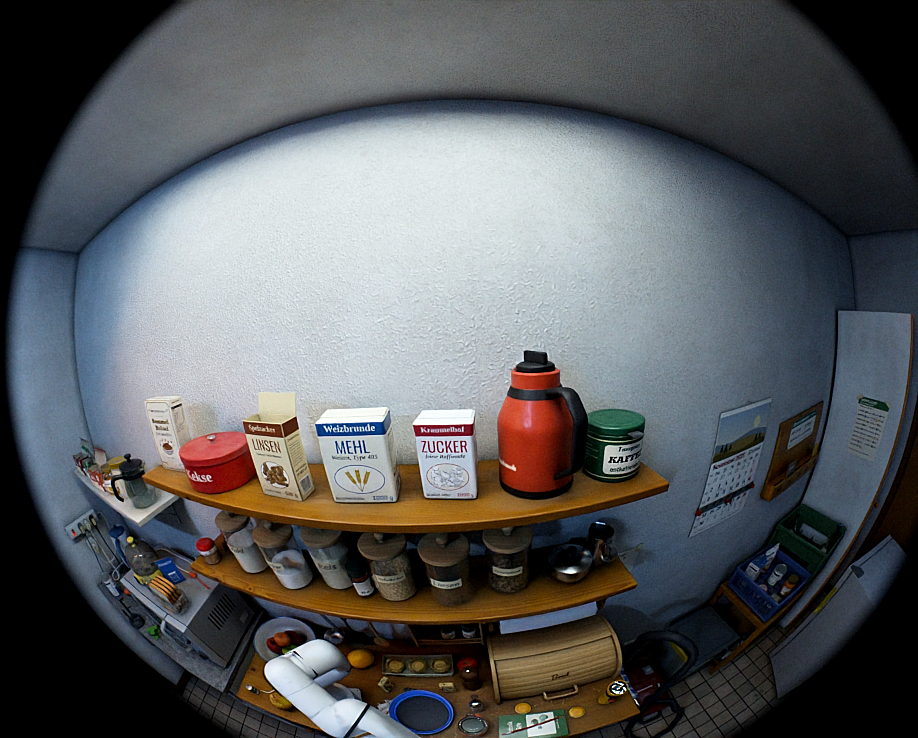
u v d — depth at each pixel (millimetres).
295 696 121
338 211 494
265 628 456
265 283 491
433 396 547
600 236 550
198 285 468
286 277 496
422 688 403
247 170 453
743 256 595
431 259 523
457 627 624
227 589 458
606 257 555
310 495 409
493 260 534
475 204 520
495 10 227
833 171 326
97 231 336
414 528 358
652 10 161
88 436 394
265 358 506
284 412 417
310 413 526
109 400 432
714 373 613
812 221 637
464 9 223
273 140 452
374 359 530
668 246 567
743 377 629
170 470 365
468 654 563
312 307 508
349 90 397
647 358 585
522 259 539
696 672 488
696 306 589
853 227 561
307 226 490
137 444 465
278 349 508
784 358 651
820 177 406
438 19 243
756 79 209
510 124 508
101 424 425
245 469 414
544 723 248
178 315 466
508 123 507
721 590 732
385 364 533
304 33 198
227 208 458
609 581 451
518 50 332
